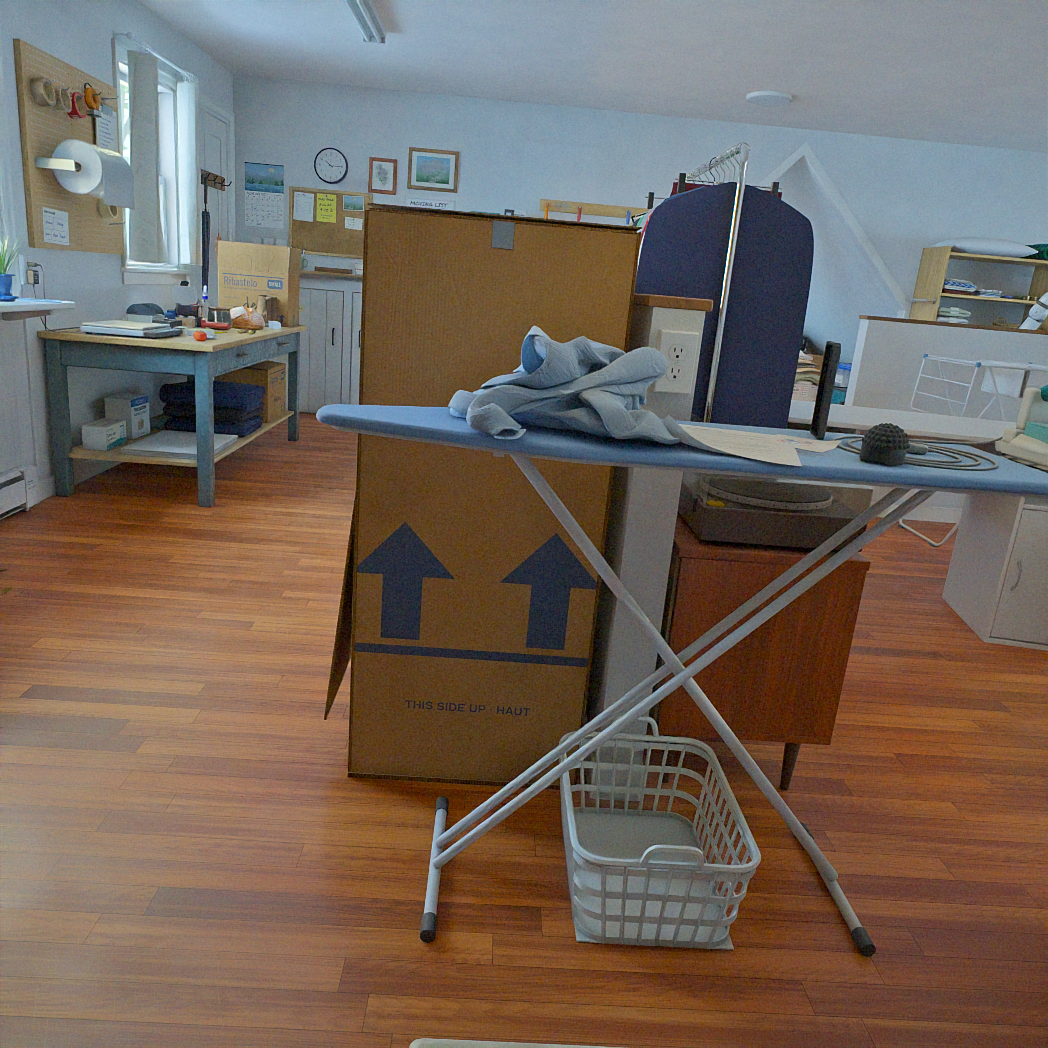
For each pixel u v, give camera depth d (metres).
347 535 3.566
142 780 1.788
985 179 6.070
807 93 4.966
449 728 1.832
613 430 1.198
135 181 4.237
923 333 4.434
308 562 3.198
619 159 5.978
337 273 6.050
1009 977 1.452
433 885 1.517
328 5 4.092
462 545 1.716
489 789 1.862
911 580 3.619
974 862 1.755
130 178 3.736
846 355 8.327
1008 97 4.678
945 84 4.530
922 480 1.221
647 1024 1.296
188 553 3.183
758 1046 1.274
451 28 4.293
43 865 1.518
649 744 1.780
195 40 4.967
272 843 1.628
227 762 1.878
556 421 1.298
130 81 4.114
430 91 5.781
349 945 1.398
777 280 2.551
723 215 2.490
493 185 6.008
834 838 1.795
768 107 5.397
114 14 4.031
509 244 1.552
